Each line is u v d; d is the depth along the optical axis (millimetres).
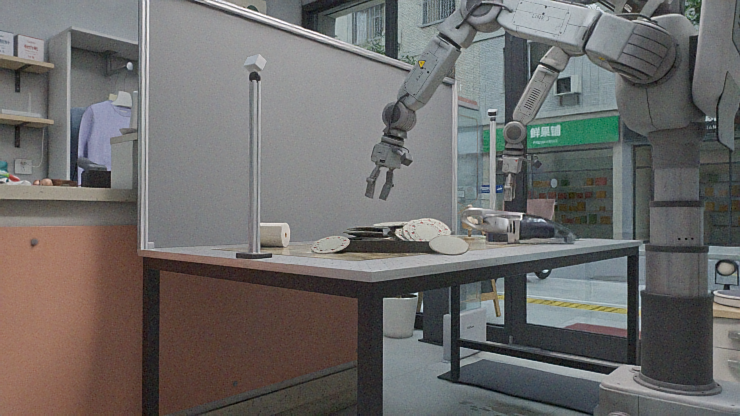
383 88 2346
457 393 2540
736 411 1219
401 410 2317
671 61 1196
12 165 3158
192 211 1670
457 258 1252
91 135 3190
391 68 2387
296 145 1981
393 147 1430
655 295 1355
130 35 3675
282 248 1571
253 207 1237
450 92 2734
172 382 1727
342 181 2158
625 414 1332
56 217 1486
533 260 1461
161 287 1700
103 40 3266
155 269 1494
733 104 1356
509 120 3502
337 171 2137
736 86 1345
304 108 2010
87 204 1546
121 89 3630
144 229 1541
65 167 3106
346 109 2175
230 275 1259
